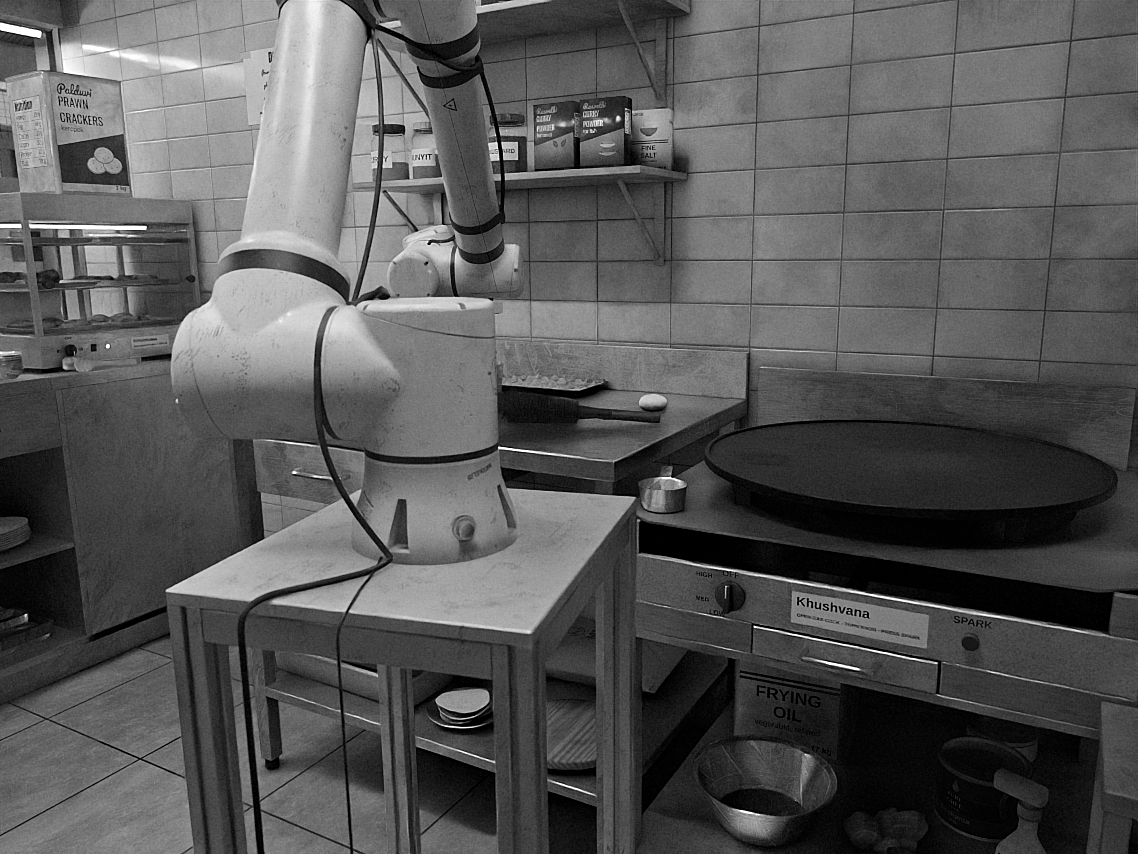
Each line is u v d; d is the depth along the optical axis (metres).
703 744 1.893
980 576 1.675
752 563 1.758
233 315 0.995
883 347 1.918
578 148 1.986
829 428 1.826
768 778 1.730
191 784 0.958
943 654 1.223
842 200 1.905
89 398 2.564
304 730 2.327
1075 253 1.710
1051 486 1.371
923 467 1.497
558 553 1.011
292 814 1.980
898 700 2.041
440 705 1.907
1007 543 1.288
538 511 1.174
